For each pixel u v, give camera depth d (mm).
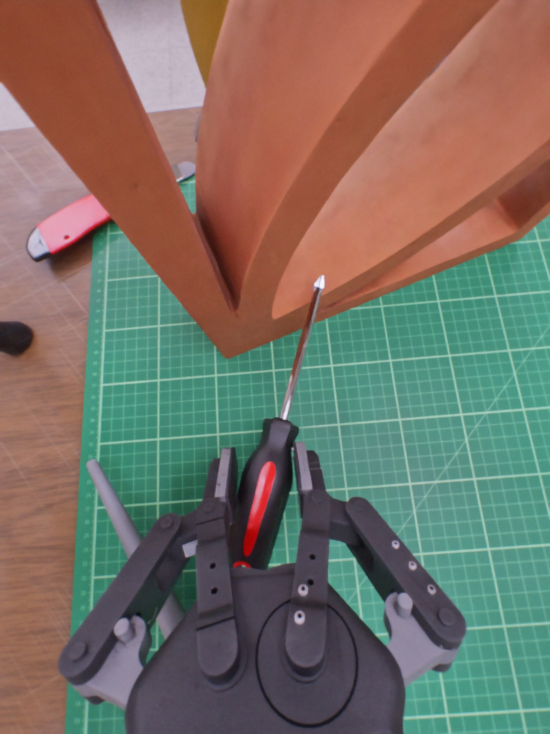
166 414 267
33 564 248
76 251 307
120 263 300
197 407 267
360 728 85
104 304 291
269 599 113
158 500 252
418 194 200
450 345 270
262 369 272
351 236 222
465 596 229
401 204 206
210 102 148
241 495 175
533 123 159
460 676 219
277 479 173
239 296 183
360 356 271
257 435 260
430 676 220
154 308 288
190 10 451
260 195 132
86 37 61
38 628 238
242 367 273
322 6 95
